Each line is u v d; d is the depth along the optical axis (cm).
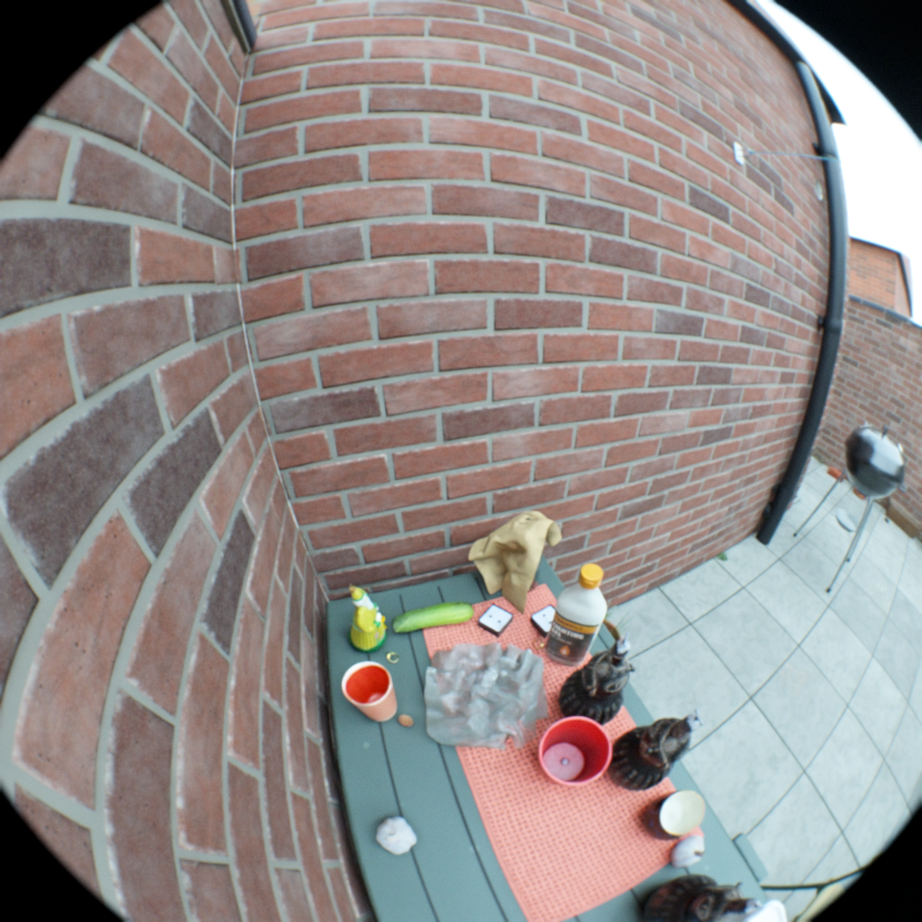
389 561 85.3
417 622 64.7
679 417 92.2
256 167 35.3
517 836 31.0
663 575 140.1
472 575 79.8
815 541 149.9
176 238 23.3
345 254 49.2
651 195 55.9
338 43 23.6
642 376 80.5
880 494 86.8
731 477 121.0
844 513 122.8
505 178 48.8
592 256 61.2
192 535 28.1
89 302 12.3
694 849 20.0
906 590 85.1
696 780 65.3
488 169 47.4
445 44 28.8
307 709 45.1
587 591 48.1
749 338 86.7
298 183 39.7
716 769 66.1
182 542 25.9
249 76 22.3
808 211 65.1
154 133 11.1
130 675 13.0
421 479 76.4
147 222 17.2
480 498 83.8
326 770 40.7
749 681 91.3
